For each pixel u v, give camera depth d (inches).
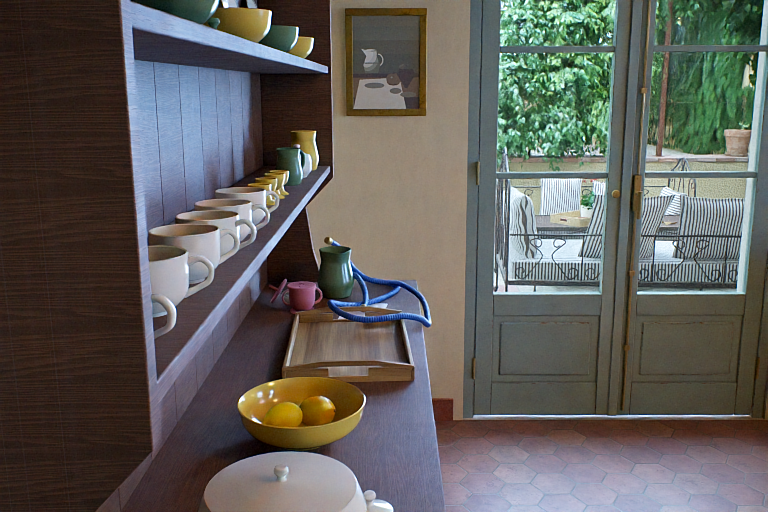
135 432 24.44
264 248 48.49
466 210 131.81
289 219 60.19
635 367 139.09
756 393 139.18
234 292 39.18
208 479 51.12
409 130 129.04
